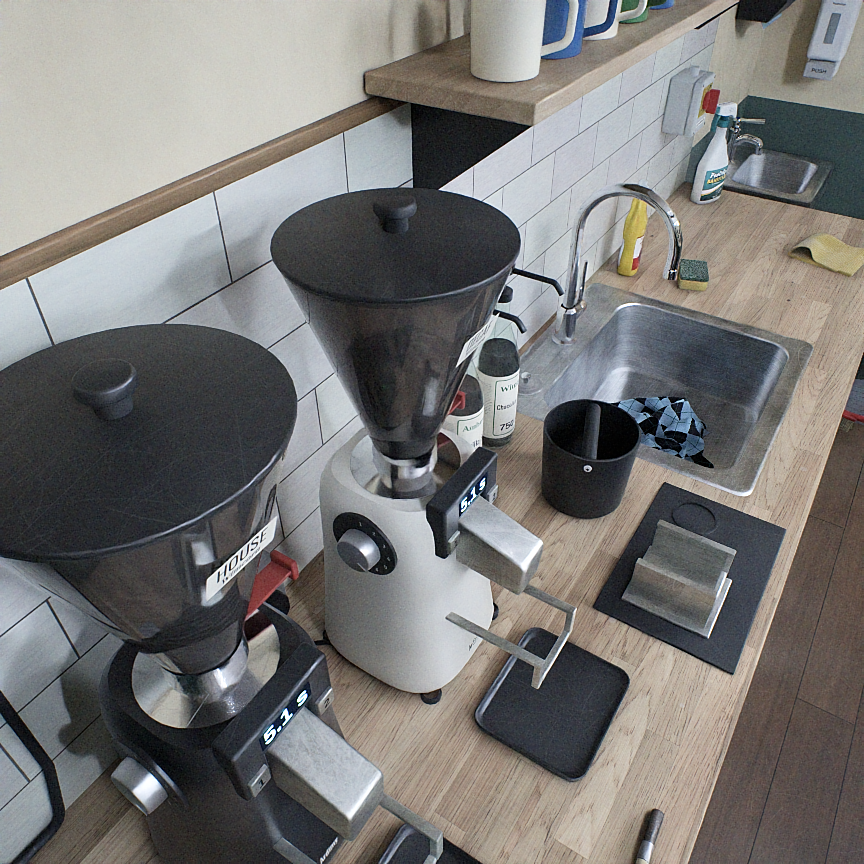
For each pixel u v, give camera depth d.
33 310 0.585
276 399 0.464
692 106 1.773
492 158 1.147
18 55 0.516
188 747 0.568
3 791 0.738
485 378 1.203
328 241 0.627
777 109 2.590
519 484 1.231
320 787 0.588
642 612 1.028
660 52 1.640
